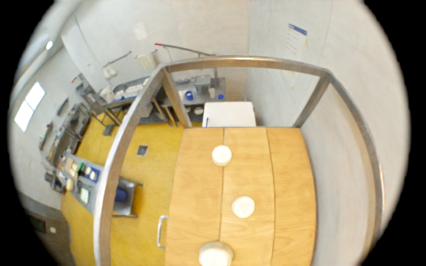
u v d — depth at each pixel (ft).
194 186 1.209
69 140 7.850
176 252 0.800
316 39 0.879
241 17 3.778
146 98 0.733
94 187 3.057
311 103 1.049
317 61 1.034
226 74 6.703
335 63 0.711
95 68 5.733
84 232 3.489
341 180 0.704
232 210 0.960
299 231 0.734
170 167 6.334
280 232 0.793
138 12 3.328
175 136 7.435
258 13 2.628
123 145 0.534
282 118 2.501
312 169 1.323
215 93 5.939
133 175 6.236
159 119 7.543
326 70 0.686
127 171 6.413
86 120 9.523
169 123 7.514
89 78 6.379
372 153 0.254
